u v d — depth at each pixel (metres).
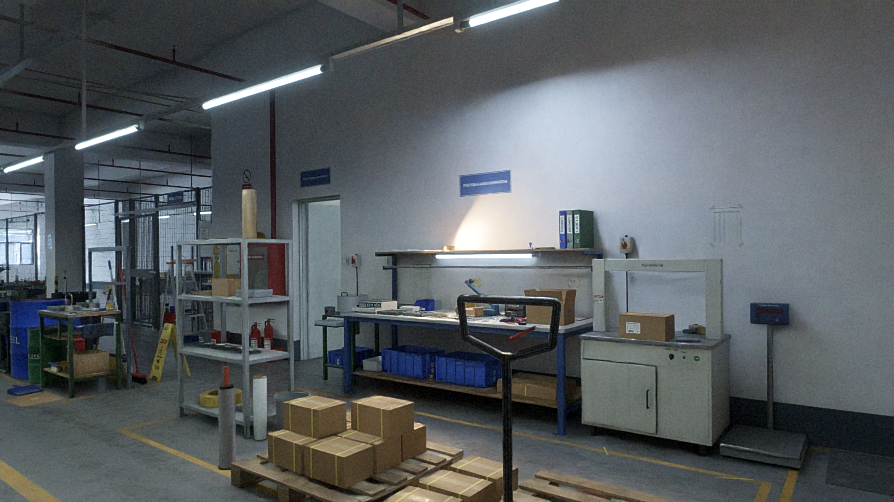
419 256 6.018
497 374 5.047
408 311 5.351
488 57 5.471
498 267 5.199
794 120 3.942
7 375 6.540
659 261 4.084
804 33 3.897
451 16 2.324
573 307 4.498
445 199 5.802
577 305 4.942
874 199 3.672
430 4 5.896
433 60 5.879
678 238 4.425
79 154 12.674
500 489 2.997
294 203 7.319
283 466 3.265
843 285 3.779
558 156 5.037
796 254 3.944
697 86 4.328
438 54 5.839
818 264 3.865
